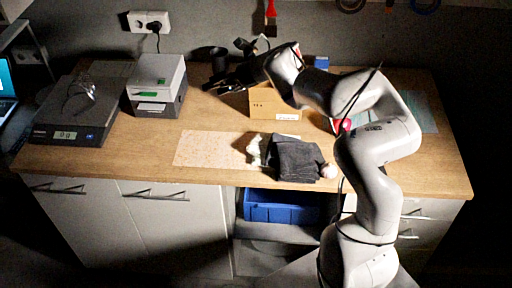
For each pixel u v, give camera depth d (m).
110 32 1.754
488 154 2.079
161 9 1.649
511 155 2.068
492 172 2.178
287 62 0.964
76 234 1.740
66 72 1.945
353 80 0.754
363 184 0.691
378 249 0.767
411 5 1.471
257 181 1.317
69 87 1.527
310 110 1.559
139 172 1.359
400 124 0.726
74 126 1.464
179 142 1.453
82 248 1.835
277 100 1.447
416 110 1.539
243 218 1.755
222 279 2.019
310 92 0.800
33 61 1.859
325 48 1.709
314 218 1.670
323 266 0.829
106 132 1.461
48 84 1.984
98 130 1.448
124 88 1.590
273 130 1.486
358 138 0.704
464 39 1.613
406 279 1.124
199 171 1.355
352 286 0.809
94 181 1.430
